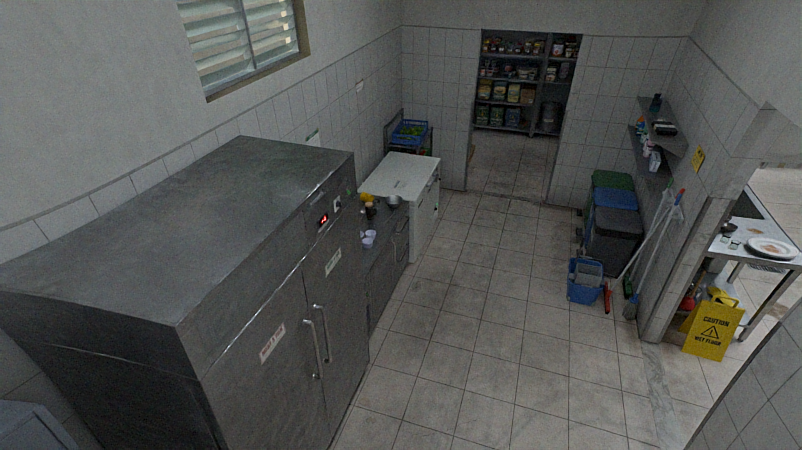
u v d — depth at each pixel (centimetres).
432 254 494.0
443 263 480.6
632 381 358.1
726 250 355.3
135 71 200.0
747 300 437.5
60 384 189.3
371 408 336.2
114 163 197.5
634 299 402.8
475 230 534.1
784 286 355.8
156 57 208.6
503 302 430.8
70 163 181.3
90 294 151.0
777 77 266.6
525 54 702.2
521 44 698.0
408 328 402.1
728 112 309.1
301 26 325.4
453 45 509.1
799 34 264.6
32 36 167.8
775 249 353.4
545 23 468.5
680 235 344.0
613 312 421.1
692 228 323.2
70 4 176.5
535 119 749.1
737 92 304.9
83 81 181.4
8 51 163.3
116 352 160.8
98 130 188.9
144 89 205.2
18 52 165.1
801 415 198.2
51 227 179.6
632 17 444.0
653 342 391.4
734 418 235.6
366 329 331.7
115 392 181.3
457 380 356.7
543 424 326.5
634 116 493.0
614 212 443.8
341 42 379.7
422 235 487.0
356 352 318.6
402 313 417.6
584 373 363.7
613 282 456.5
